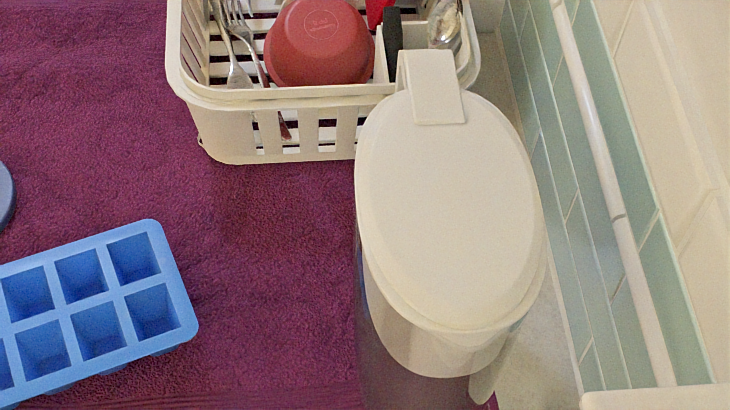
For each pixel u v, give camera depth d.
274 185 0.812
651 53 0.551
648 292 0.580
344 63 0.821
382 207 0.527
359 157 0.560
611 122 0.628
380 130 0.560
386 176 0.540
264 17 0.930
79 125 0.841
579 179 0.701
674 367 0.541
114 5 0.924
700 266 0.498
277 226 0.788
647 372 0.584
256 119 0.835
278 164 0.825
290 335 0.730
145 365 0.710
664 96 0.535
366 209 0.529
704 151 0.500
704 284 0.494
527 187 0.540
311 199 0.805
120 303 0.694
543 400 0.713
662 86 0.537
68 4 0.917
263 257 0.770
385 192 0.533
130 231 0.731
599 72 0.647
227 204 0.798
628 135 0.598
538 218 0.530
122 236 0.728
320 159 0.824
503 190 0.537
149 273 0.754
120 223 0.783
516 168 0.547
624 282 0.616
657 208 0.557
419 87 0.576
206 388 0.702
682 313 0.527
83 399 0.692
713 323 0.486
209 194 0.804
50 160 0.817
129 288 0.702
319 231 0.787
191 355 0.717
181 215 0.790
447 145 0.554
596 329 0.678
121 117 0.848
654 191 0.563
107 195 0.799
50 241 0.770
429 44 0.793
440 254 0.510
